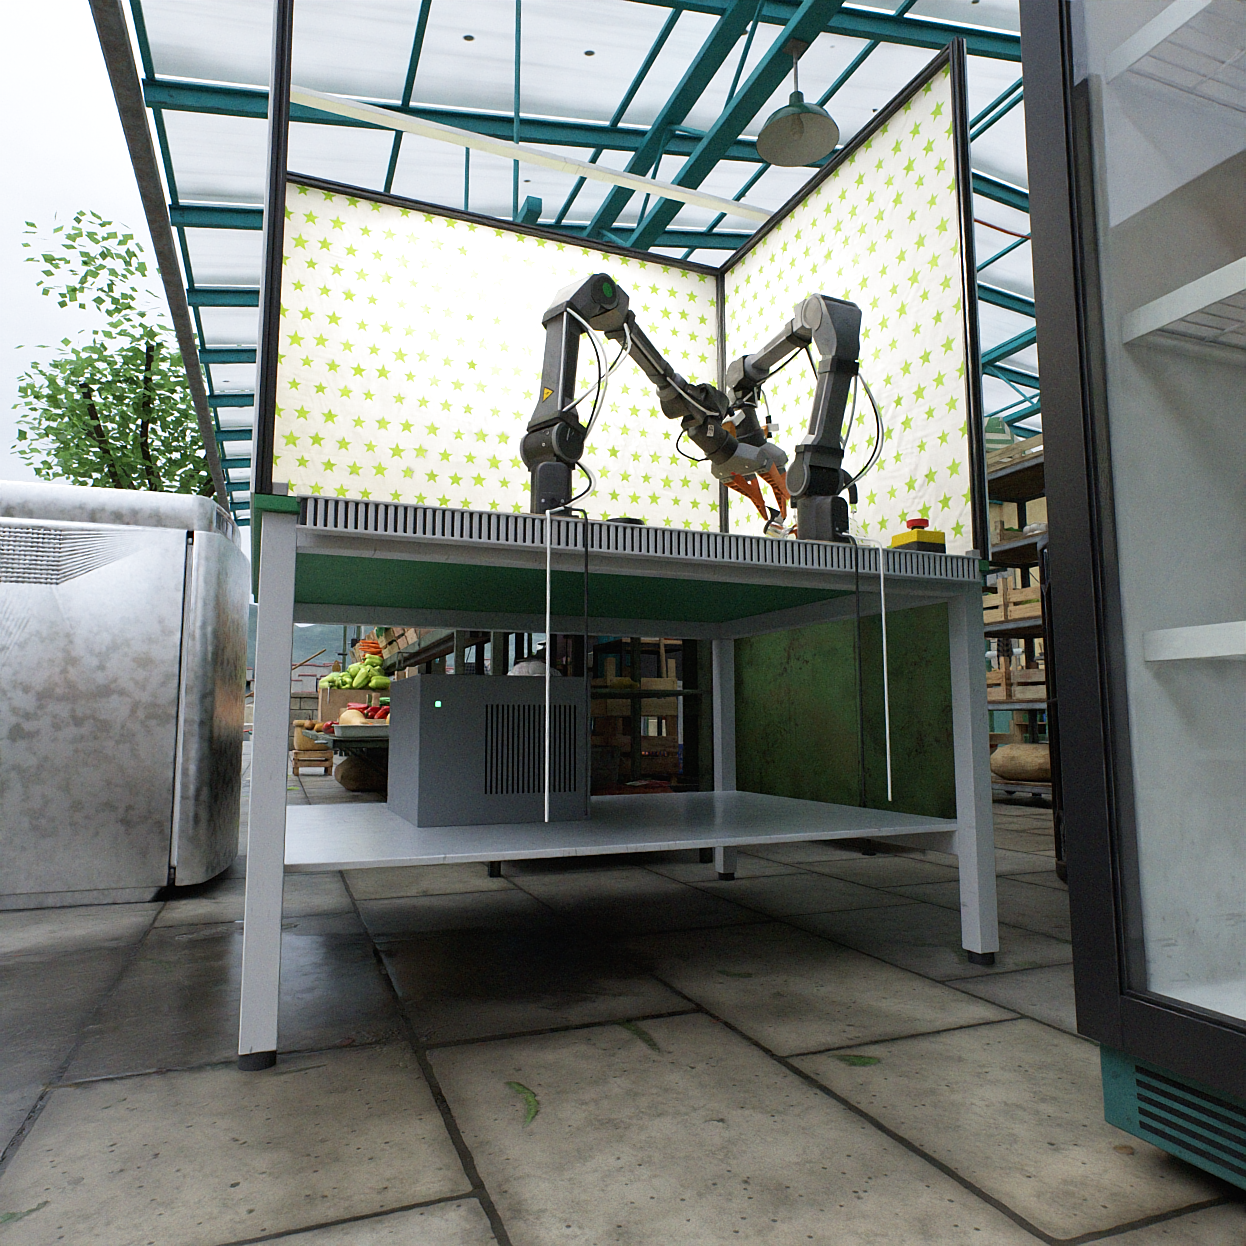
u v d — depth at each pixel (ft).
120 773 6.634
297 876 7.793
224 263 19.550
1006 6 15.304
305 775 22.864
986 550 5.194
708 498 8.129
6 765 6.404
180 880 6.685
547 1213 2.433
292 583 3.683
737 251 8.052
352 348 6.989
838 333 4.830
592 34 14.344
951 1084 3.296
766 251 7.700
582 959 5.063
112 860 6.553
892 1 14.712
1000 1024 3.949
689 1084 3.301
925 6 14.962
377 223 7.178
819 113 11.328
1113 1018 2.657
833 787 9.429
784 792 10.325
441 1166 2.691
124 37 12.381
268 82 14.272
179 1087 3.279
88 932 5.705
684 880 7.614
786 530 5.945
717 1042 3.737
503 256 7.585
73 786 6.525
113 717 6.660
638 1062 3.517
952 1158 2.739
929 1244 2.292
